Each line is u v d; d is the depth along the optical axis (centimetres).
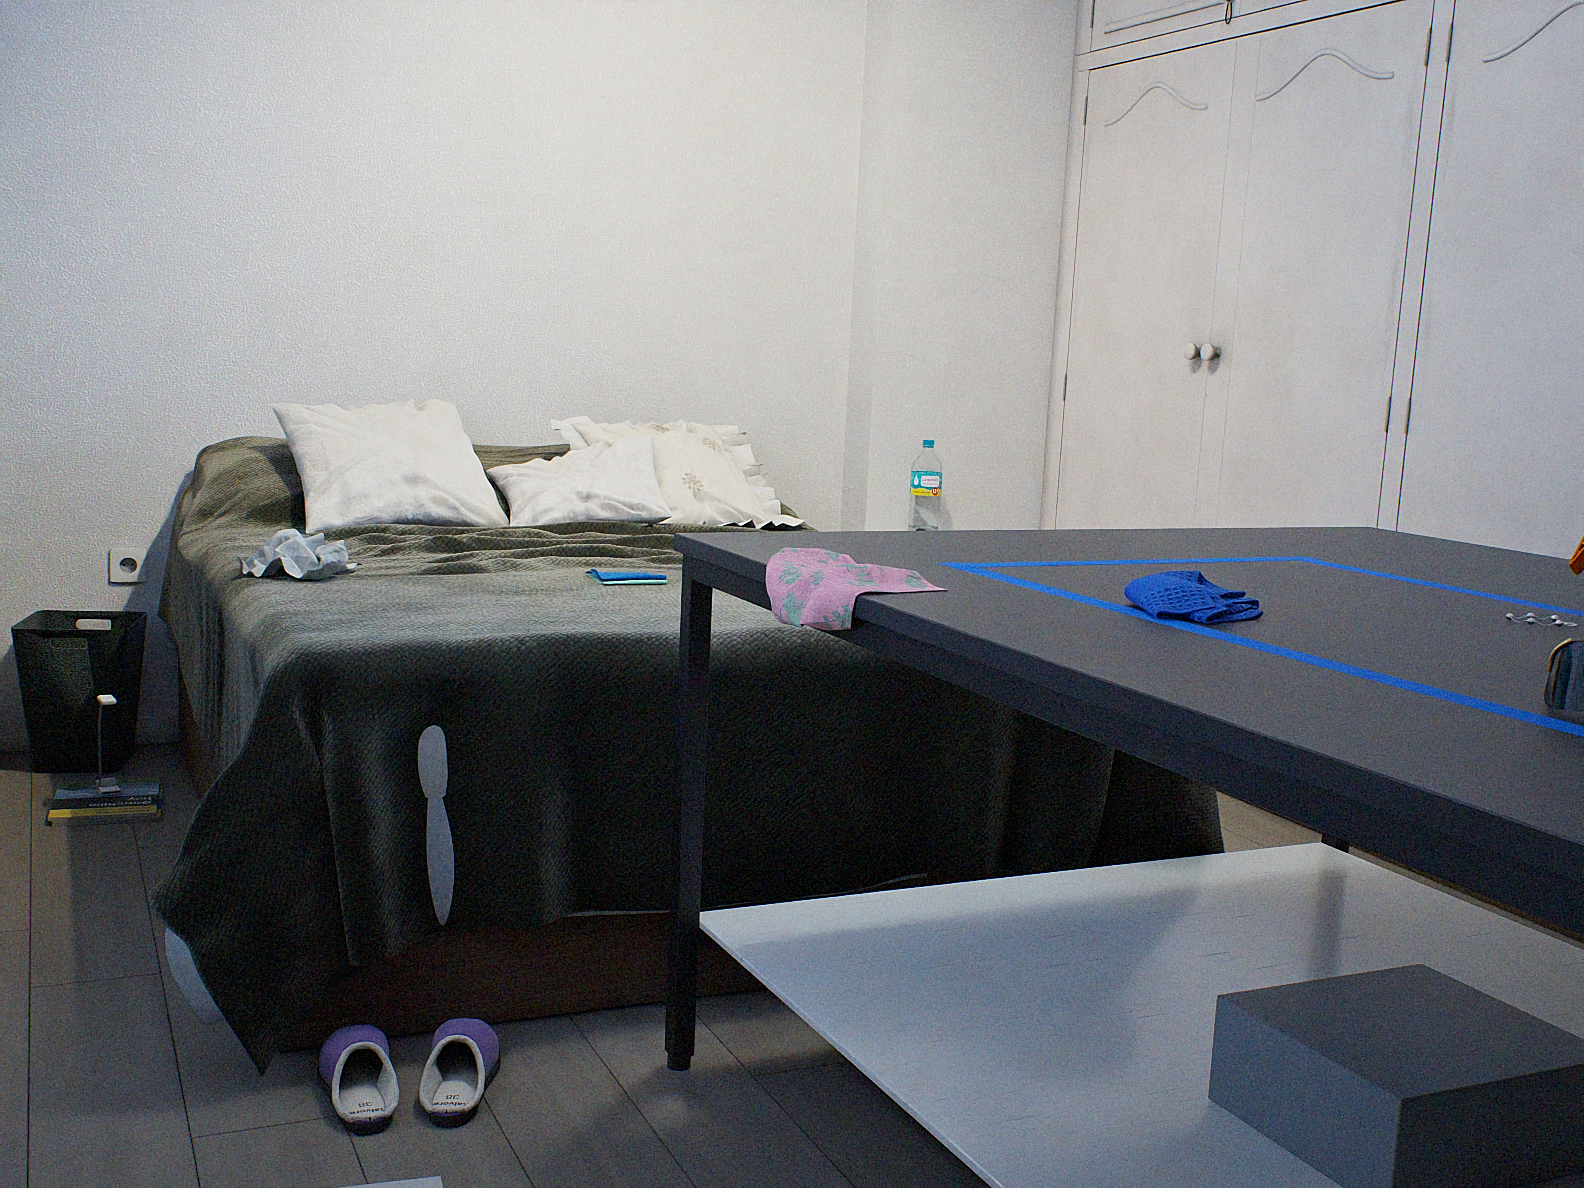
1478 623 186.6
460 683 246.4
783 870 267.6
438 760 248.2
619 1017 264.0
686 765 238.1
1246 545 253.4
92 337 395.9
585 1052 250.7
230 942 231.5
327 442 380.4
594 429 417.0
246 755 233.8
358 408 398.0
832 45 458.8
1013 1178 172.3
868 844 275.4
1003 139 466.9
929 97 455.6
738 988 275.2
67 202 389.1
